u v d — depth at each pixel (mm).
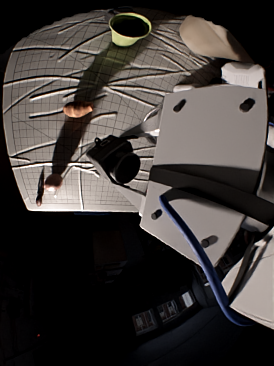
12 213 1232
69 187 392
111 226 2203
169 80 190
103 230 2231
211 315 3948
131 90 206
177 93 52
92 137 288
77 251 2618
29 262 2470
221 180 51
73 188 401
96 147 141
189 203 69
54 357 1937
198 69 152
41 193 352
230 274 58
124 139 137
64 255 2618
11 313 1255
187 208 71
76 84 158
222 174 50
